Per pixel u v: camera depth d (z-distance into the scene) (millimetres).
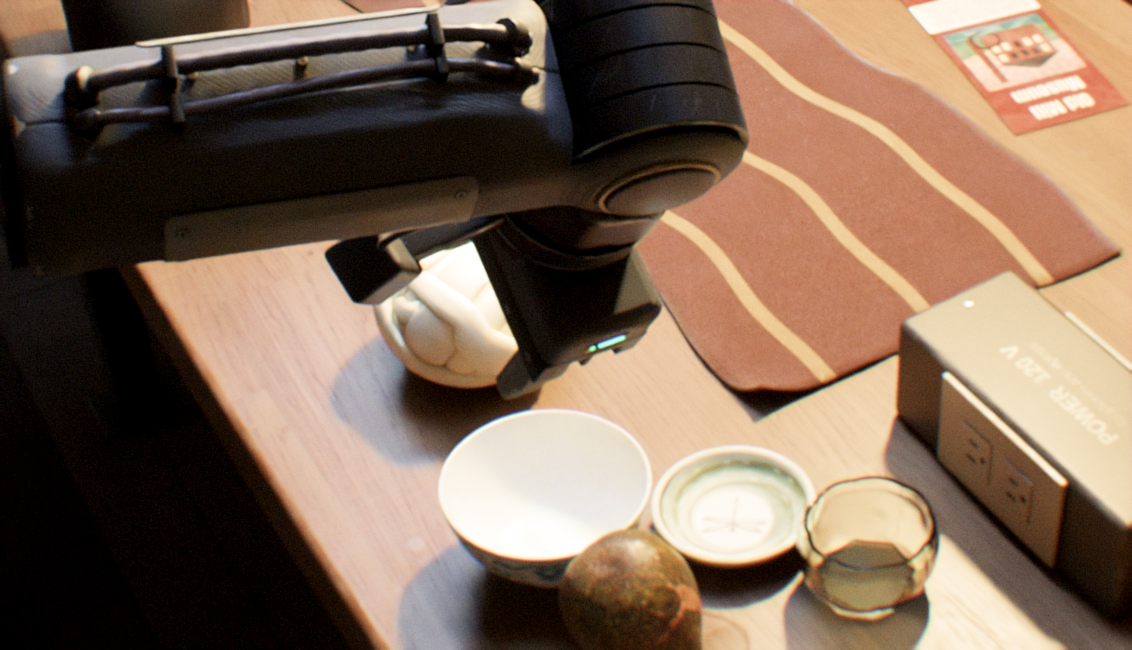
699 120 665
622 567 1042
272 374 1331
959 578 1118
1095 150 1448
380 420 1285
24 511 2514
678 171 671
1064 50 1557
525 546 1164
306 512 1219
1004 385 1141
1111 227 1371
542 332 776
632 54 672
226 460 2572
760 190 1446
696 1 691
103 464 2580
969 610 1096
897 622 1096
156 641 2311
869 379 1271
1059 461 1084
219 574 2399
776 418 1251
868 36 1605
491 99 658
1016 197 1407
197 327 1379
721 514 1174
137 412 2634
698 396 1276
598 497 1180
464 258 1276
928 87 1537
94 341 2795
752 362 1291
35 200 626
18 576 2415
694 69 673
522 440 1193
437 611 1141
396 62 658
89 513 2504
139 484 2544
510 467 1192
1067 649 1061
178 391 2675
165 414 2644
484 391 1299
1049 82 1523
